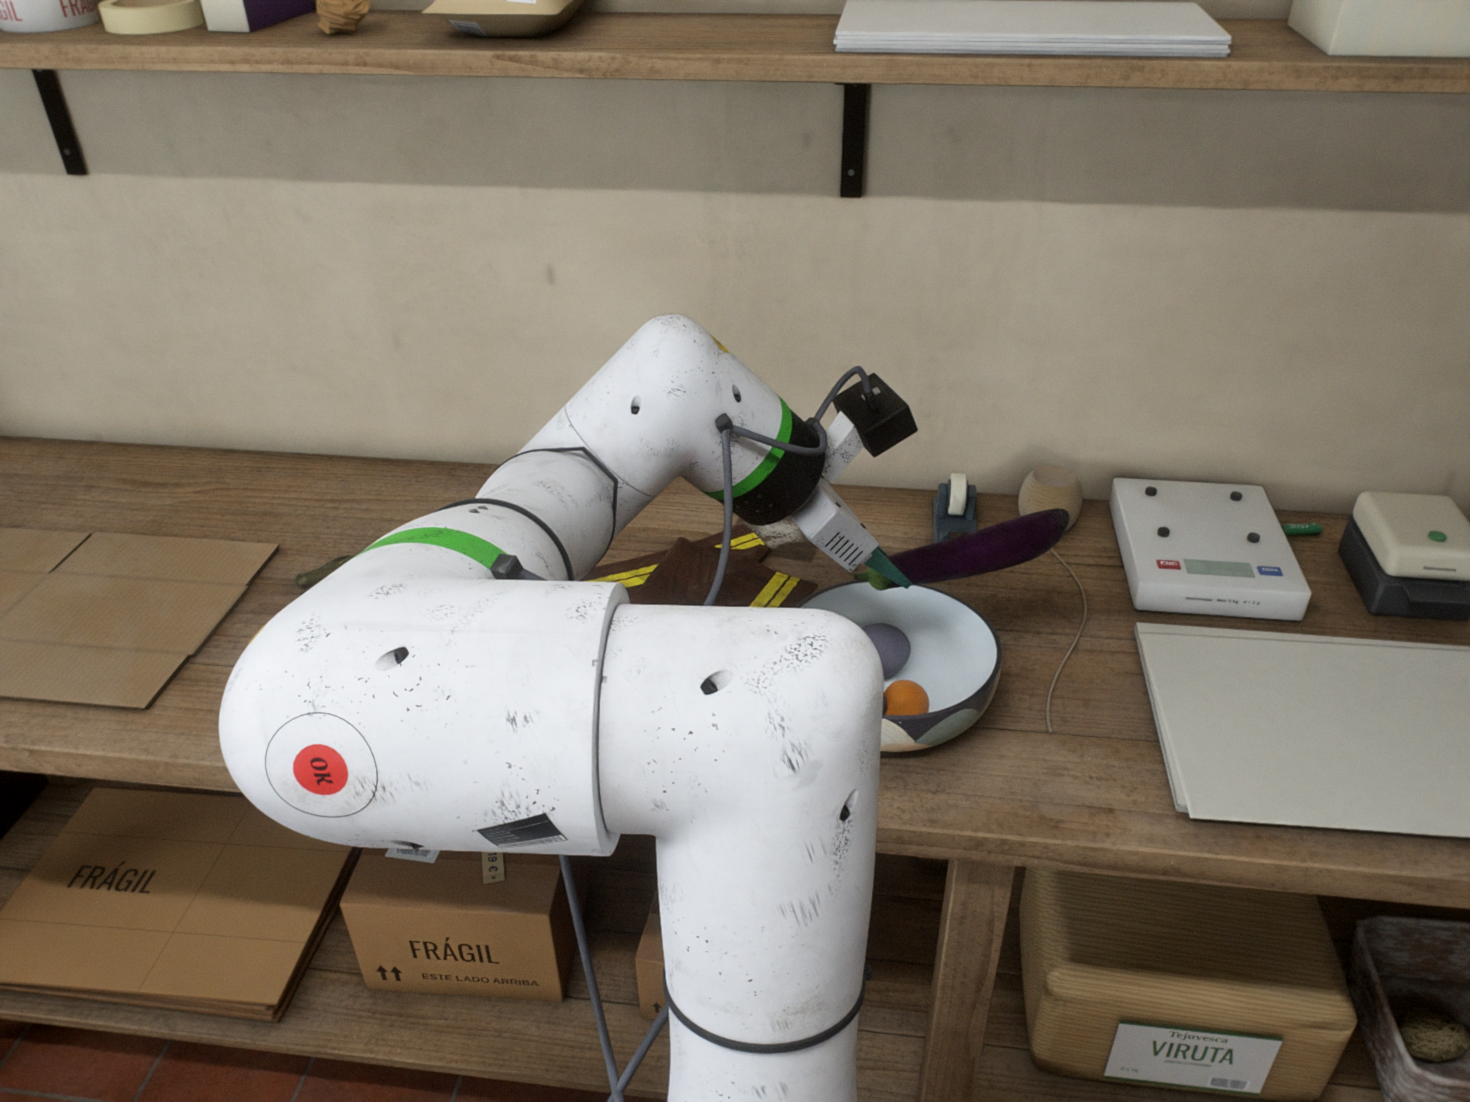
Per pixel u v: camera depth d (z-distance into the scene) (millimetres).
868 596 1289
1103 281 1391
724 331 1494
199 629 1334
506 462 872
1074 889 1588
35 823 2004
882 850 1104
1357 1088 1576
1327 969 1479
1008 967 1740
